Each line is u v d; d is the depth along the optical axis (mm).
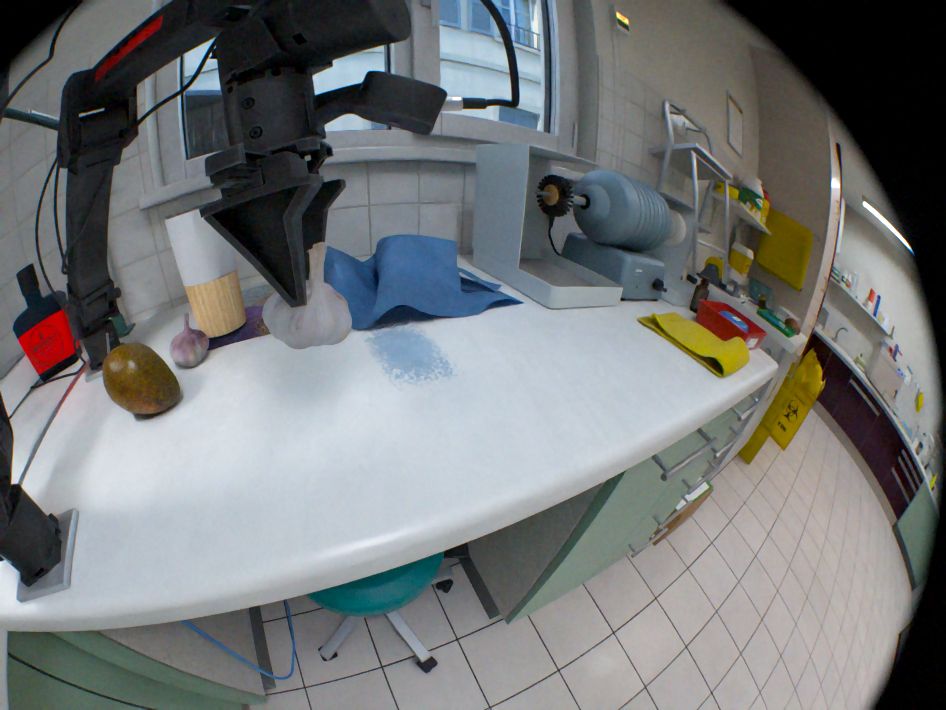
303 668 856
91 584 165
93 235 240
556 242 763
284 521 218
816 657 411
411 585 590
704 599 881
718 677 635
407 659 888
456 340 392
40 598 143
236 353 389
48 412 329
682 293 552
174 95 135
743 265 915
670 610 888
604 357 374
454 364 353
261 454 263
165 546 197
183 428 288
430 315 445
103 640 258
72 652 236
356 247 633
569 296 464
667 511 809
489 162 455
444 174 573
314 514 222
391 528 214
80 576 168
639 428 279
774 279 912
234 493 234
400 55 392
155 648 362
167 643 402
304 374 345
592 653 841
